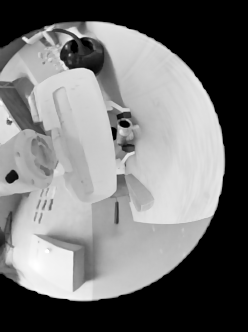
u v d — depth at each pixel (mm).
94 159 82
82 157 82
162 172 57
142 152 101
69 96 54
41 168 82
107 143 77
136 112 71
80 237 312
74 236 327
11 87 182
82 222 395
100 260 151
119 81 57
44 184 80
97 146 77
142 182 128
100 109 63
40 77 227
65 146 72
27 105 355
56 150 59
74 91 52
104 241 246
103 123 69
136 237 186
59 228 403
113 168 91
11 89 191
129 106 78
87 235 311
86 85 50
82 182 95
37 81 244
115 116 126
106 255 169
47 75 228
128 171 236
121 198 409
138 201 98
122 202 386
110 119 134
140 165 123
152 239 124
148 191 99
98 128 70
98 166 87
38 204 688
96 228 330
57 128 64
